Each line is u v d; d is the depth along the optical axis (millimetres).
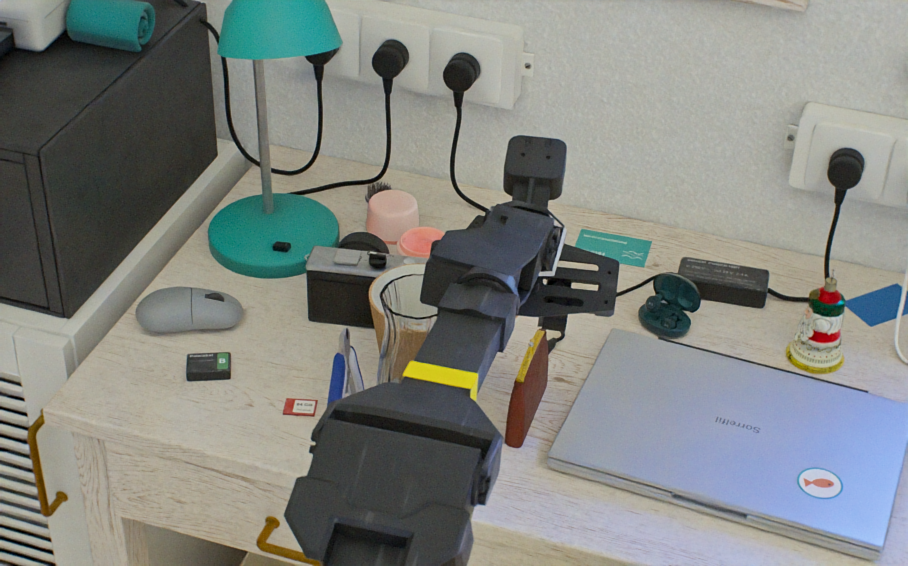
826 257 1689
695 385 1531
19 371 1637
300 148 1925
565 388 1558
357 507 810
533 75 1756
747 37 1644
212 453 1466
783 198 1743
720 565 1366
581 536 1390
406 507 808
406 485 815
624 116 1749
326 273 1592
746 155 1727
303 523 802
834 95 1651
